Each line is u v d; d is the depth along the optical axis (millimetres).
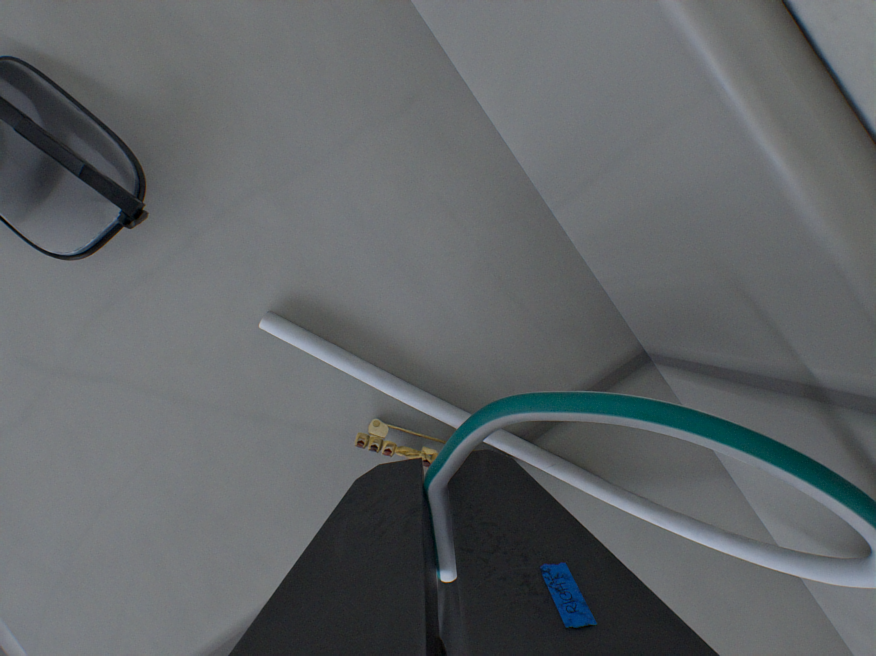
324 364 152
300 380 152
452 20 131
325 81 152
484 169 154
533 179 148
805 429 99
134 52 150
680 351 129
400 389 148
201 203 151
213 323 151
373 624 86
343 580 95
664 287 115
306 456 152
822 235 66
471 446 108
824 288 71
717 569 157
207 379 151
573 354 155
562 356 155
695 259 96
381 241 153
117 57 150
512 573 92
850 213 65
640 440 156
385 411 153
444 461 113
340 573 97
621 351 155
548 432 155
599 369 155
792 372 91
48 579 150
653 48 72
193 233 151
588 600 85
